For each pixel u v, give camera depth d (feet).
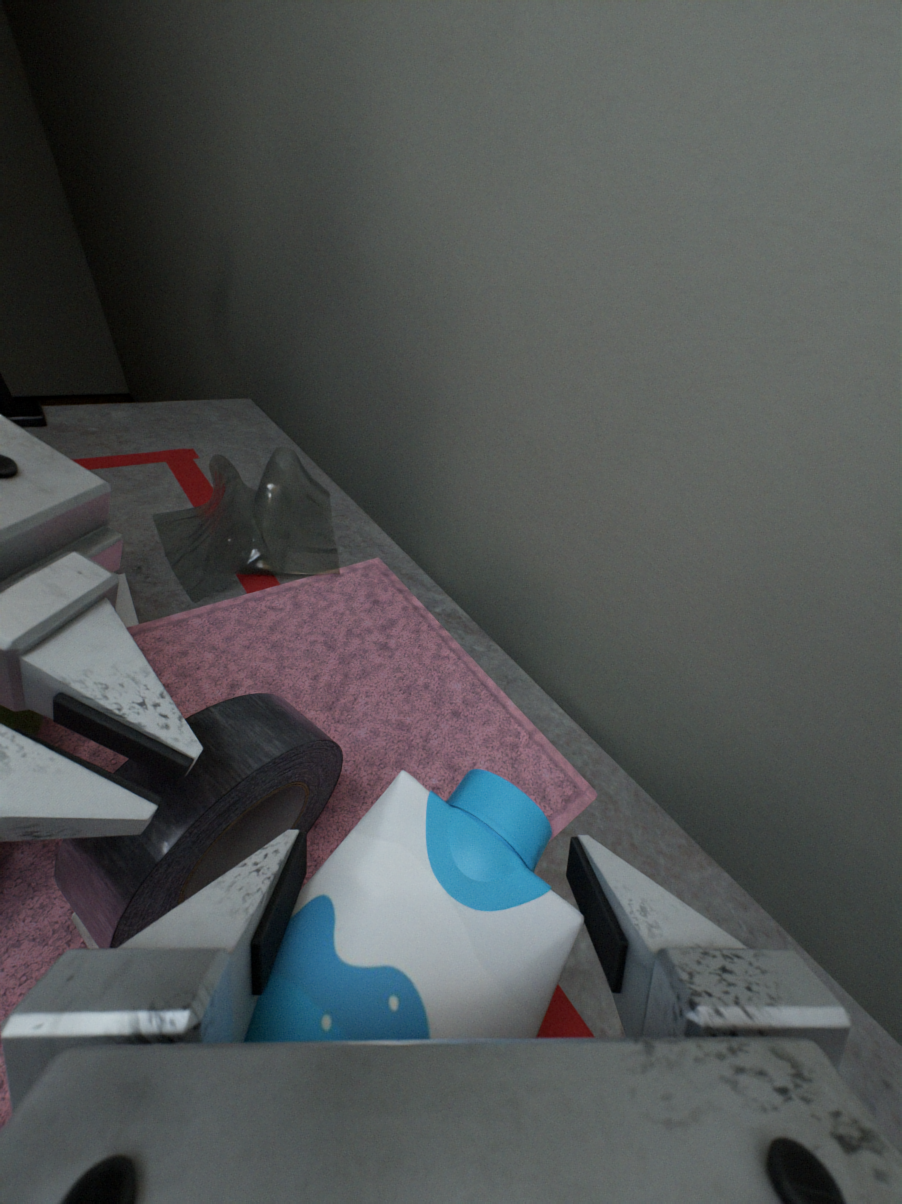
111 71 2.926
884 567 0.742
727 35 0.684
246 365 2.790
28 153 5.662
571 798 0.946
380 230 1.426
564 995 0.705
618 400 1.000
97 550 0.356
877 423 0.693
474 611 1.721
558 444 1.164
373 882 0.321
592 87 0.843
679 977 0.226
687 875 0.880
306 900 0.337
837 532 0.775
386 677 1.101
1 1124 0.520
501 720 1.065
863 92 0.602
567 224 0.961
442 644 1.221
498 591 1.564
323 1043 0.174
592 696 1.373
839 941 1.018
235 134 1.944
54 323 6.699
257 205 2.000
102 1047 0.169
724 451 0.869
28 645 0.276
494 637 1.675
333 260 1.682
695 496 0.938
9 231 5.935
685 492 0.952
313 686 1.043
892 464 0.695
